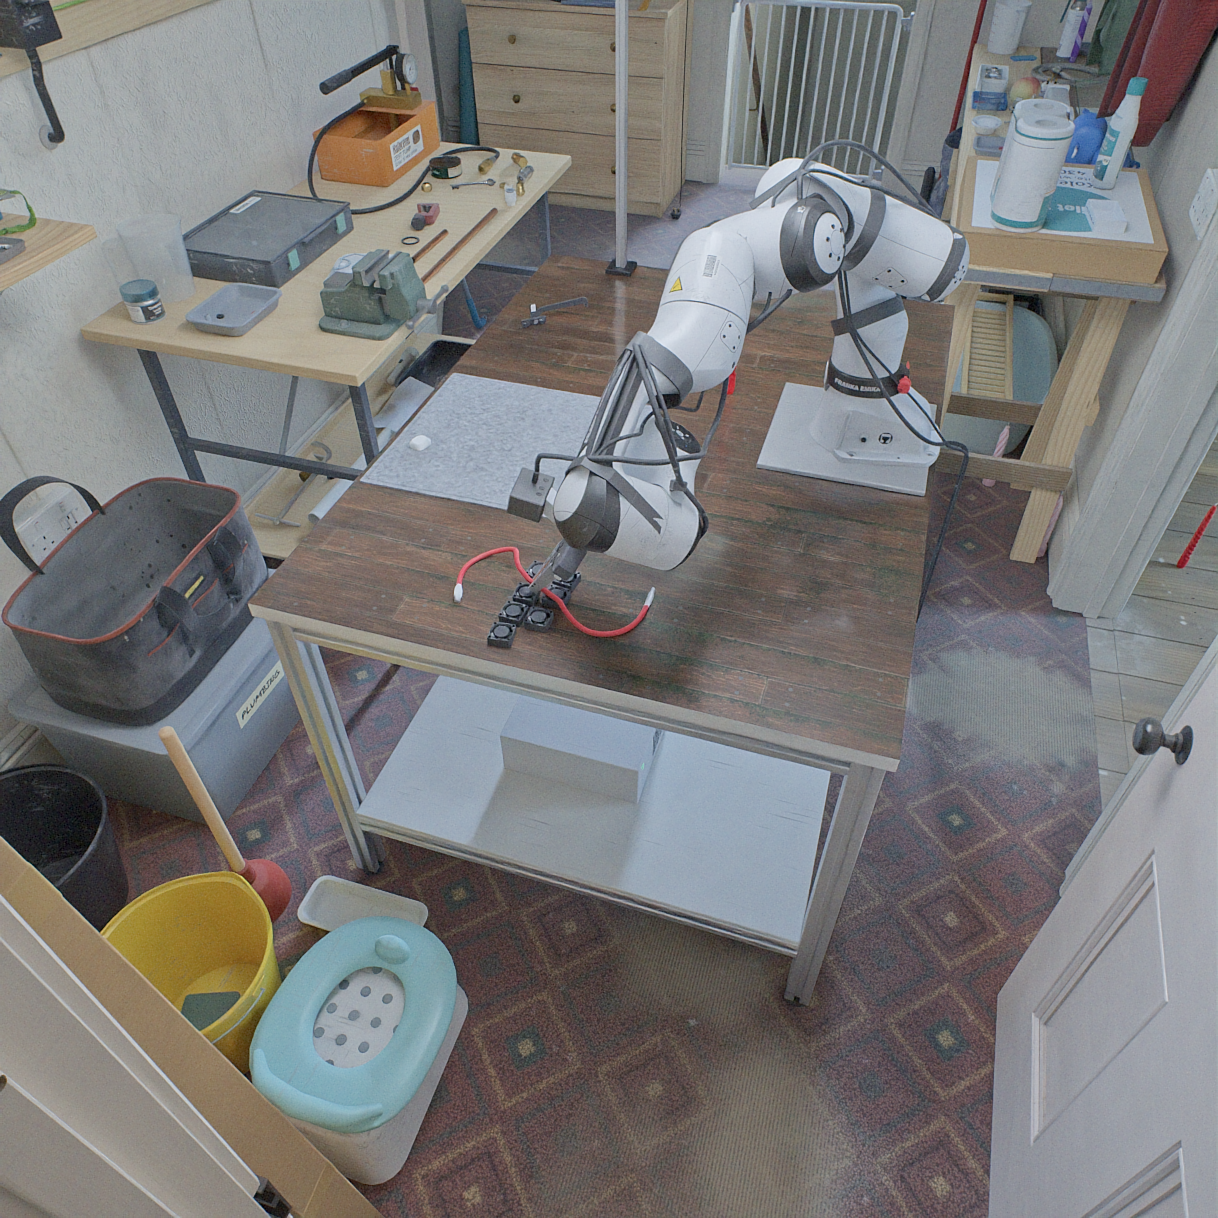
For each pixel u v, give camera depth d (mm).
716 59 4254
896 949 1765
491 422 1688
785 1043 1642
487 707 1897
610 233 4195
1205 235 1827
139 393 2079
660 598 1354
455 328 3560
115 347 1989
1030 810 1985
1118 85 2301
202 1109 855
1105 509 2199
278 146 2363
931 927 1796
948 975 1729
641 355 1041
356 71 2312
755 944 1581
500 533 1464
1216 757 1017
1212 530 2652
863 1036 1651
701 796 1737
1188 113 2245
